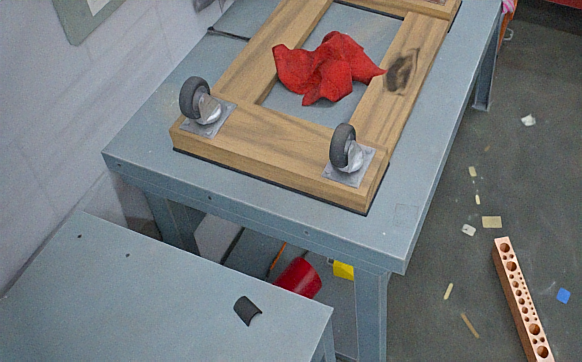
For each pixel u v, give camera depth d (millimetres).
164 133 1269
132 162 1214
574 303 2056
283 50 1404
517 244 2203
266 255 1838
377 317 1348
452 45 1501
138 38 1262
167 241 1477
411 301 2036
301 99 1353
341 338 1675
